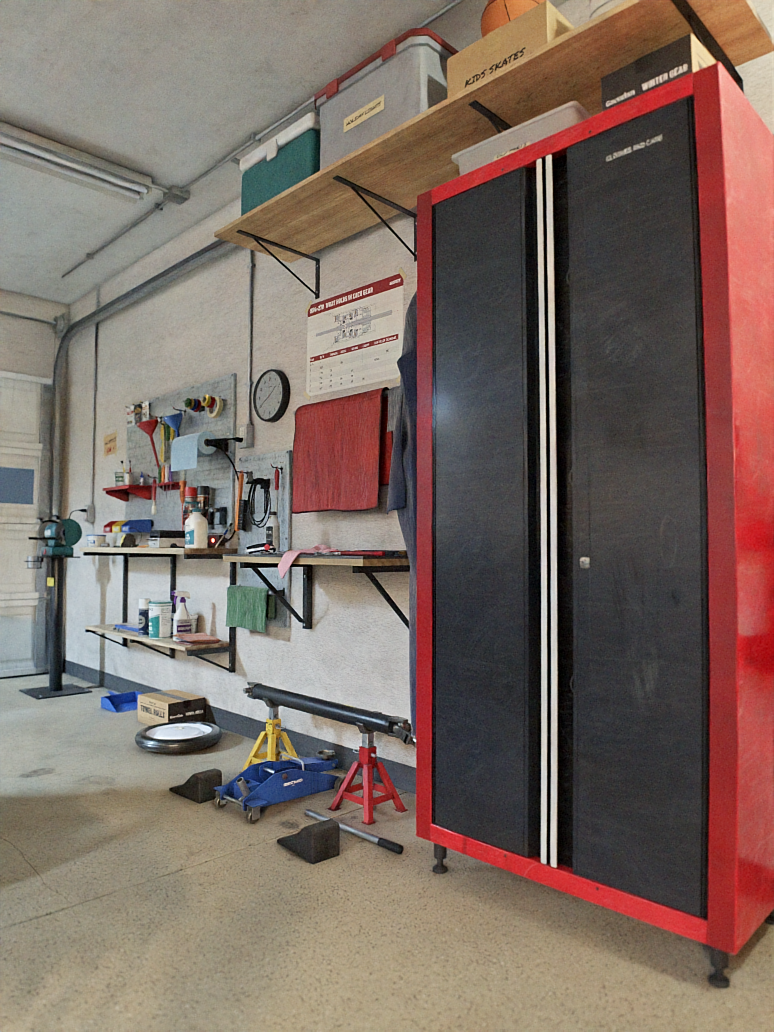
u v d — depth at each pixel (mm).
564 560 1728
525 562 1782
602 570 1631
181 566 3923
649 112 1581
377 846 2168
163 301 4187
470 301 1933
